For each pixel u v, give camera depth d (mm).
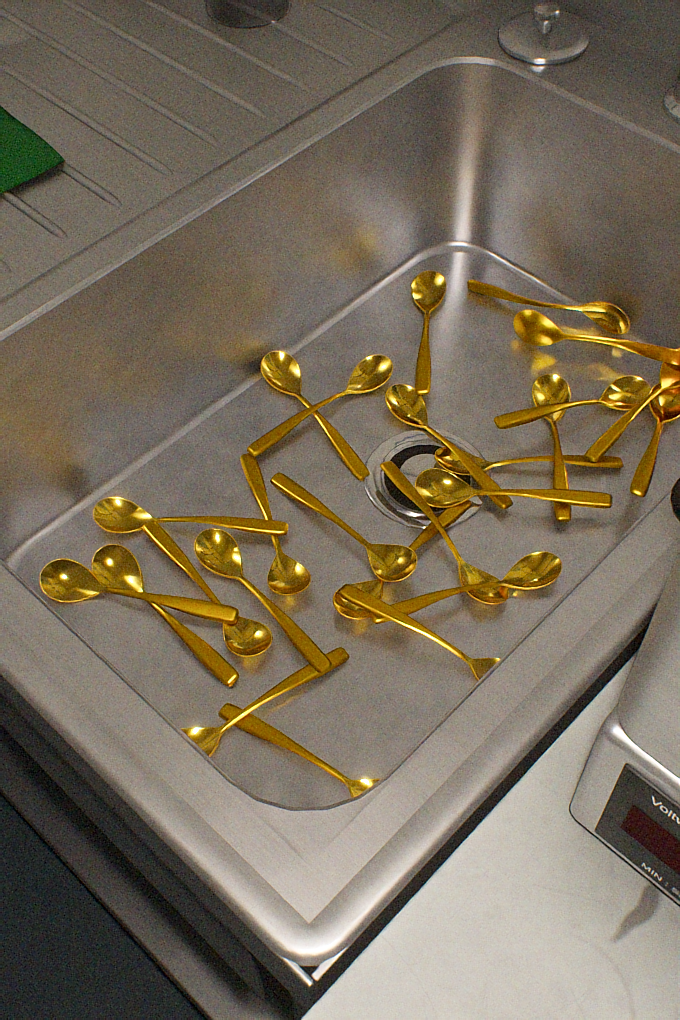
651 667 365
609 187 828
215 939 603
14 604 556
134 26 881
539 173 867
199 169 772
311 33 872
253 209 773
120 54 858
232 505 795
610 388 849
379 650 724
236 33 873
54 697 524
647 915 462
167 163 777
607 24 853
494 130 873
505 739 509
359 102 806
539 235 902
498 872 474
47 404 726
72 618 741
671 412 840
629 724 396
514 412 806
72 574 755
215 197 744
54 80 838
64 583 754
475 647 725
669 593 340
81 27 881
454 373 869
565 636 542
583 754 505
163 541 766
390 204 886
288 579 756
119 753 507
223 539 771
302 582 749
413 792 496
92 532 783
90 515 792
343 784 670
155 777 501
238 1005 1103
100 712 521
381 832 485
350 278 898
